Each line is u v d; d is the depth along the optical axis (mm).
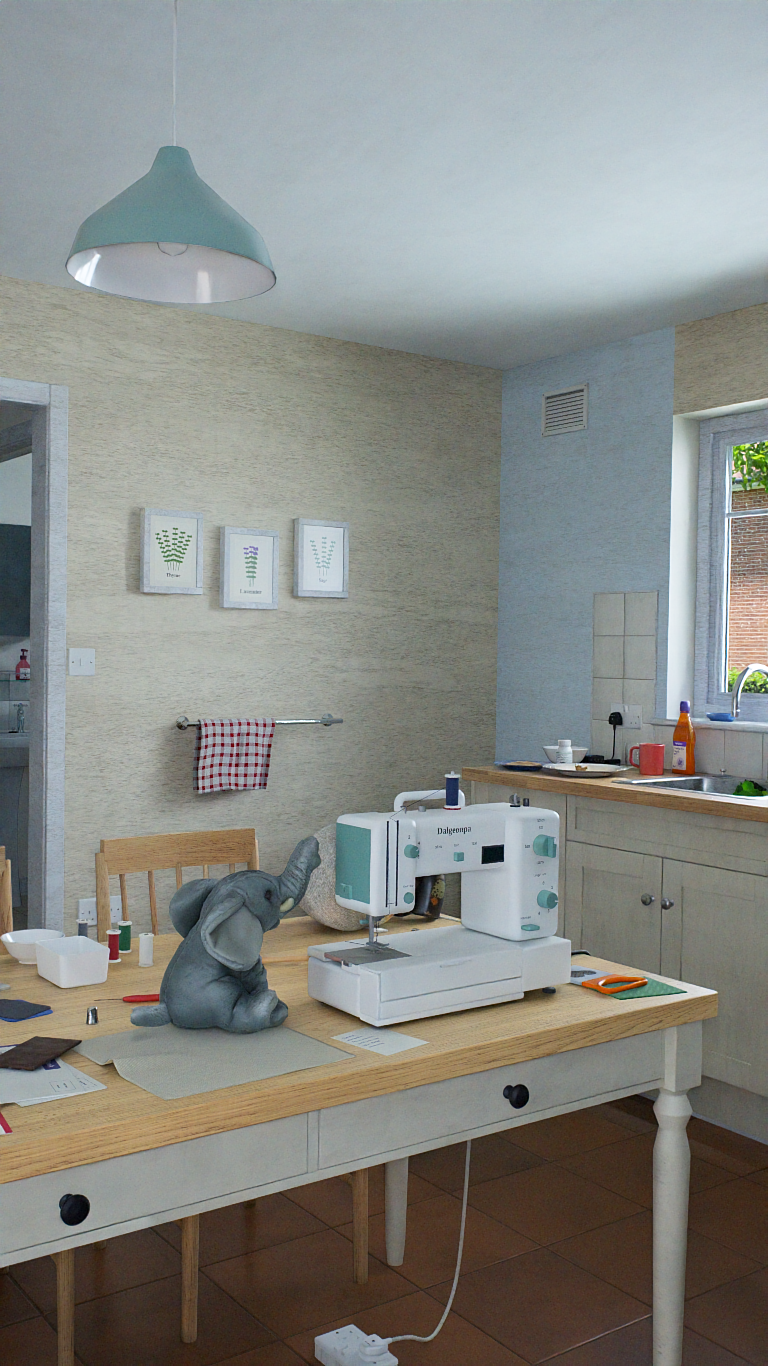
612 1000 1998
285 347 4413
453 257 3583
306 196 3121
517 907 2001
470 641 4939
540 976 1997
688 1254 2753
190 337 4200
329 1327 2432
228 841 2906
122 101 2596
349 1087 1636
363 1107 1697
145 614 4135
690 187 3020
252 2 2191
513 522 4942
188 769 4243
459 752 4923
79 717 4013
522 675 4902
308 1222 2878
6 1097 1511
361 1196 2596
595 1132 3449
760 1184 3128
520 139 2755
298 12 2222
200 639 4254
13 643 6546
